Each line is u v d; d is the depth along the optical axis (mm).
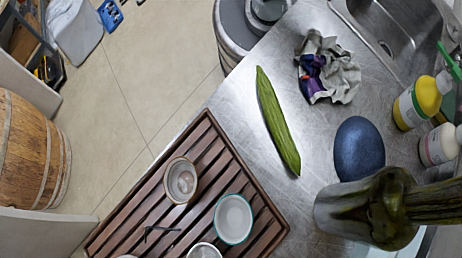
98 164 1309
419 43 590
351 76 405
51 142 1121
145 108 1410
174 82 1450
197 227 320
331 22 477
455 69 214
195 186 330
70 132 1419
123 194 1227
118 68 1554
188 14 1643
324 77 424
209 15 1614
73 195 1246
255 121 417
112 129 1385
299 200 360
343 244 322
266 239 304
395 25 656
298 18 488
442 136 277
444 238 222
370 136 352
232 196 301
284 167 382
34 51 1532
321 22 479
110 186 1251
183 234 354
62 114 1487
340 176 358
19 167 796
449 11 465
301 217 350
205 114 383
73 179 1287
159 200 342
